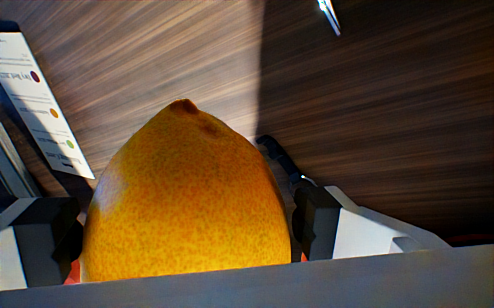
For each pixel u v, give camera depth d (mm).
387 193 276
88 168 443
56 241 71
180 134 81
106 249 71
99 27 286
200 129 87
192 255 67
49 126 415
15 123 449
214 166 76
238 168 80
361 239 79
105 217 73
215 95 282
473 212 255
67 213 78
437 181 250
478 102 204
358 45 211
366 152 259
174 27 256
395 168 257
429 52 198
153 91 308
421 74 207
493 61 188
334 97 240
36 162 498
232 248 71
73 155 437
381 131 242
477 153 225
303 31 219
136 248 68
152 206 70
